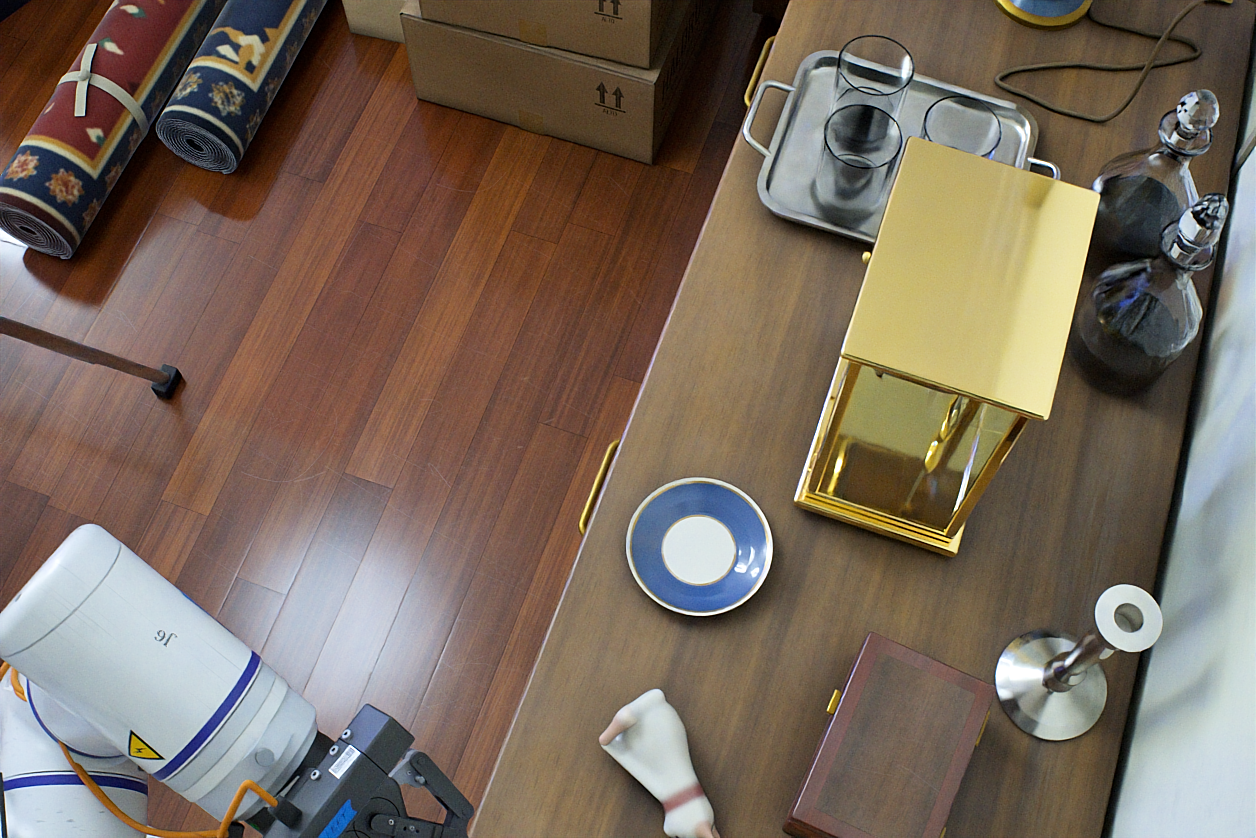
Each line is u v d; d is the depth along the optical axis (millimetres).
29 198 2271
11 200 2264
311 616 2153
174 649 815
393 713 2092
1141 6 1501
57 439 2277
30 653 792
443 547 2199
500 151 2505
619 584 1231
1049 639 1195
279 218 2449
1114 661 1200
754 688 1193
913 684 1117
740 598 1209
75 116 2336
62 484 2244
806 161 1408
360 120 2535
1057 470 1274
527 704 1188
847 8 1496
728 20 2628
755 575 1219
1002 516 1256
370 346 2344
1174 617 1176
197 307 2376
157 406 2300
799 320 1338
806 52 1470
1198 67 1466
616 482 1270
